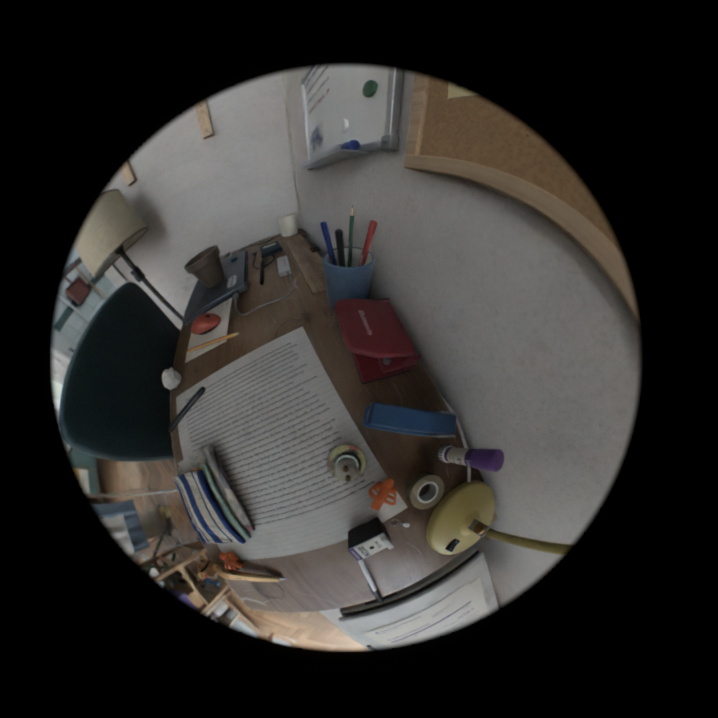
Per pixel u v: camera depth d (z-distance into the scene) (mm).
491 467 73
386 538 78
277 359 225
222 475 125
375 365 207
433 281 157
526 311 68
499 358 109
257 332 252
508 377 102
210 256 235
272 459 158
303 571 73
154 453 107
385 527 107
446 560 67
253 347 237
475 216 68
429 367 235
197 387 198
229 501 112
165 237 228
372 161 102
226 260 393
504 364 105
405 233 152
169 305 360
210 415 177
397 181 104
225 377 209
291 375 213
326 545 101
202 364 220
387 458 162
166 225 196
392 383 209
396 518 121
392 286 239
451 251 113
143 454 82
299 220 524
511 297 77
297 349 233
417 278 179
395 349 167
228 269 351
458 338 157
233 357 228
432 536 90
